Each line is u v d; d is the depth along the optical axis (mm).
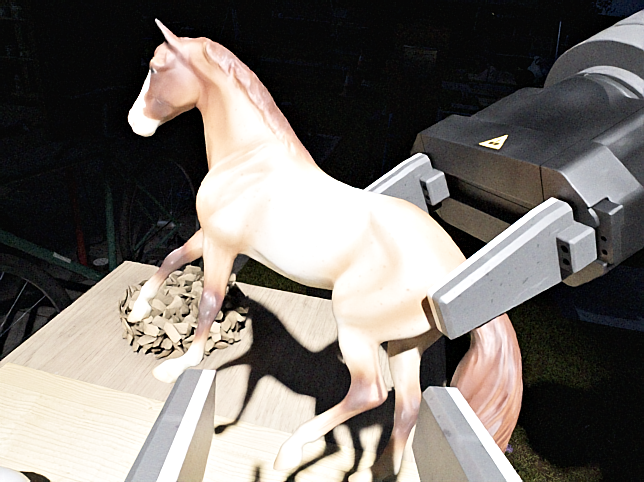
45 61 3988
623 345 2162
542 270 176
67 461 438
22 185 3308
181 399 103
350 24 11747
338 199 196
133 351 582
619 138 182
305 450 472
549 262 176
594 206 166
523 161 184
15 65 5600
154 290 260
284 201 201
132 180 1863
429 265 177
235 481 435
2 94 5494
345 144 4924
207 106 220
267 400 528
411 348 210
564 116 207
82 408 496
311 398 536
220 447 467
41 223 2807
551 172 173
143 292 259
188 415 98
